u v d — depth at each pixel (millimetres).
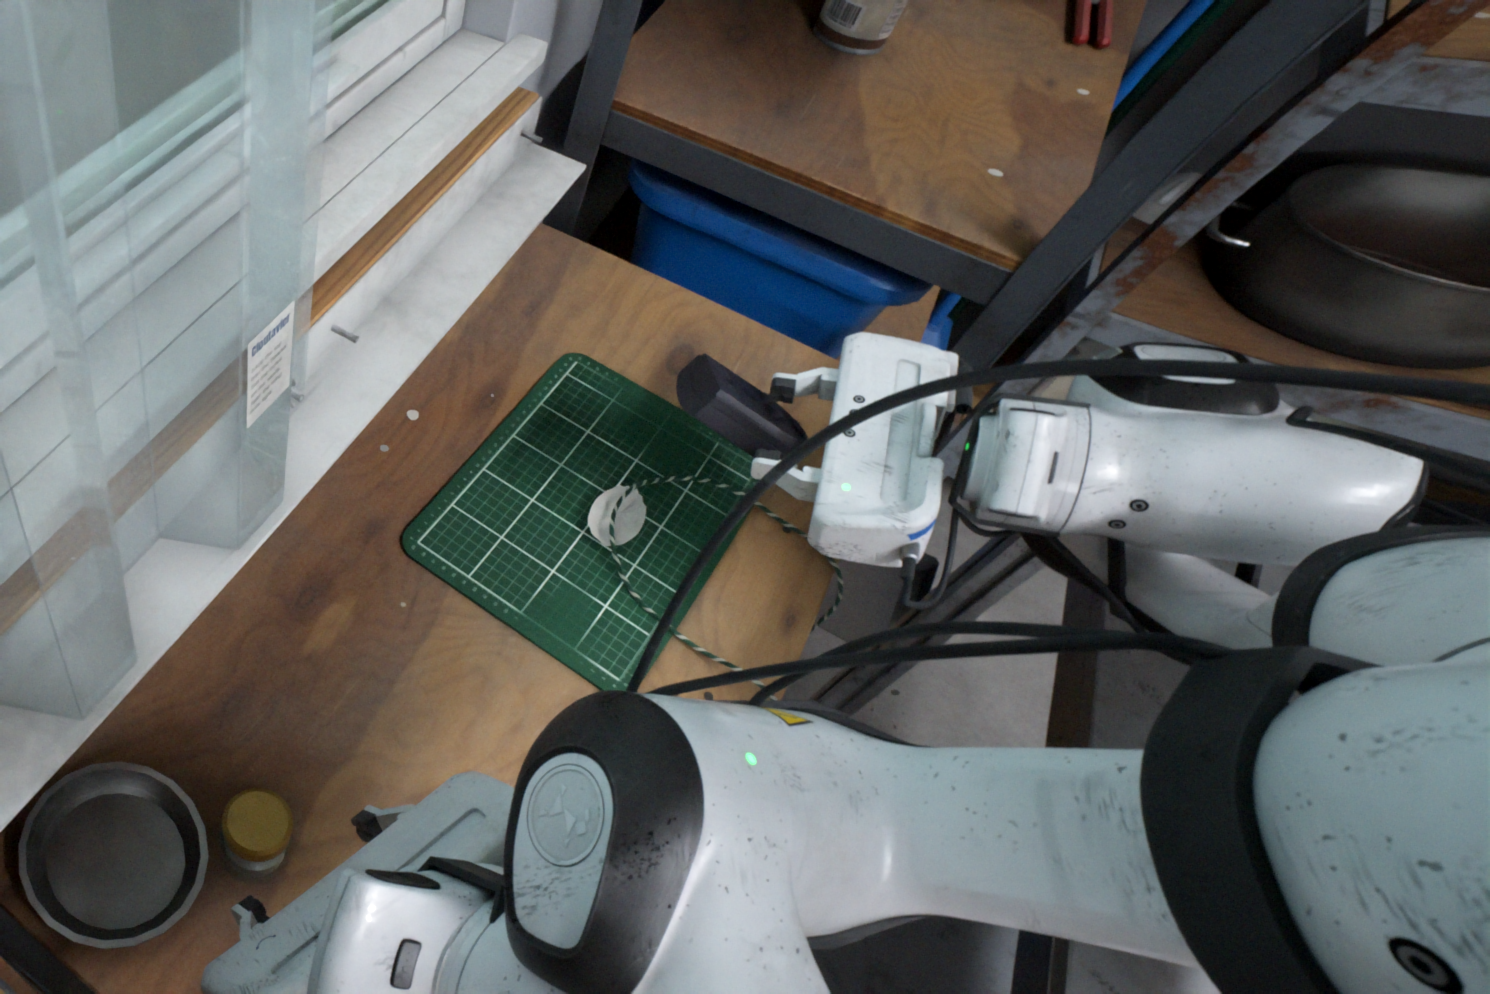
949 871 313
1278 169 1430
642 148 922
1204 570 567
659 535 778
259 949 476
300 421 722
